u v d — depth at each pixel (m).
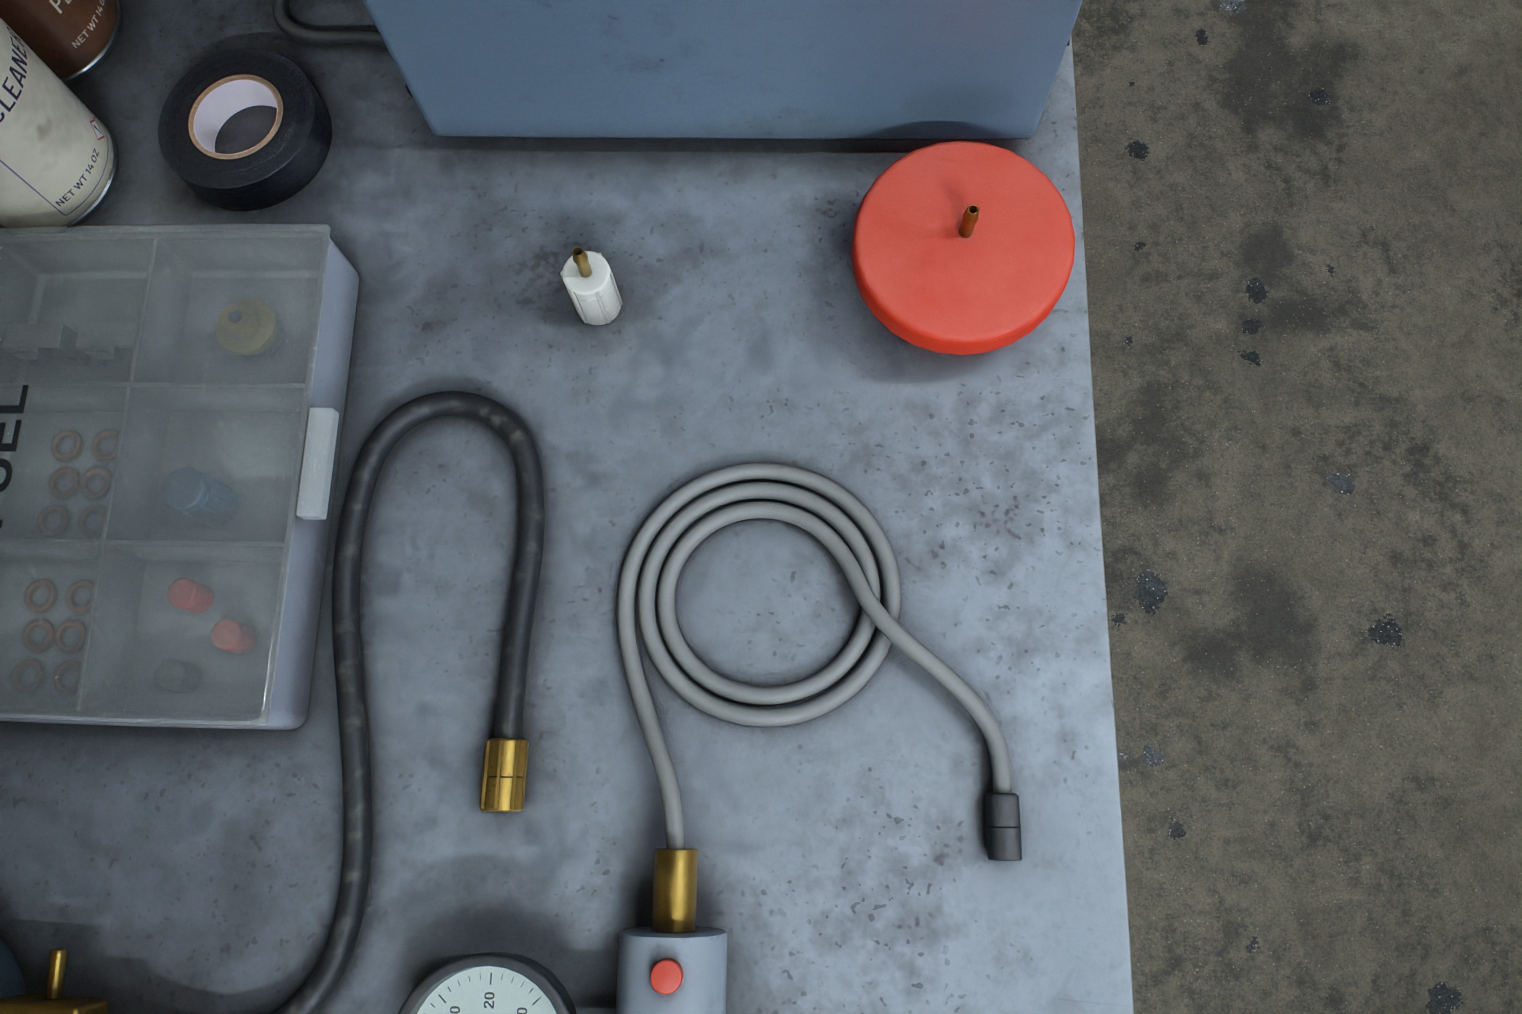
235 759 0.432
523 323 0.478
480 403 0.458
